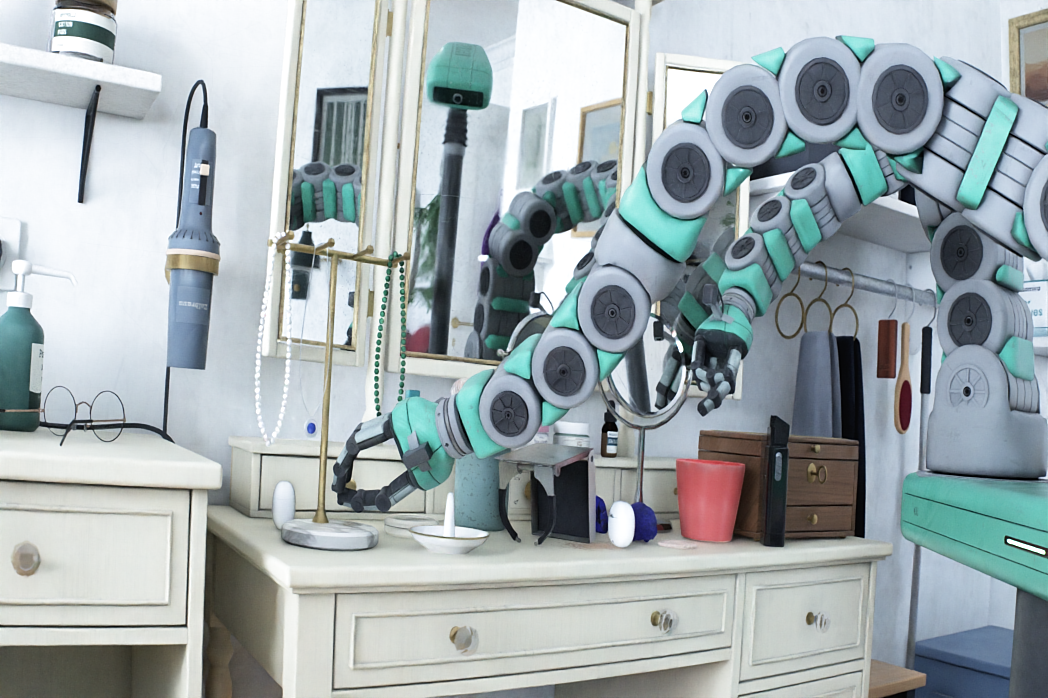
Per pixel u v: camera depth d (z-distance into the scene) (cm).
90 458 83.0
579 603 110.8
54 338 119.6
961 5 240.5
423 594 99.8
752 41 193.2
